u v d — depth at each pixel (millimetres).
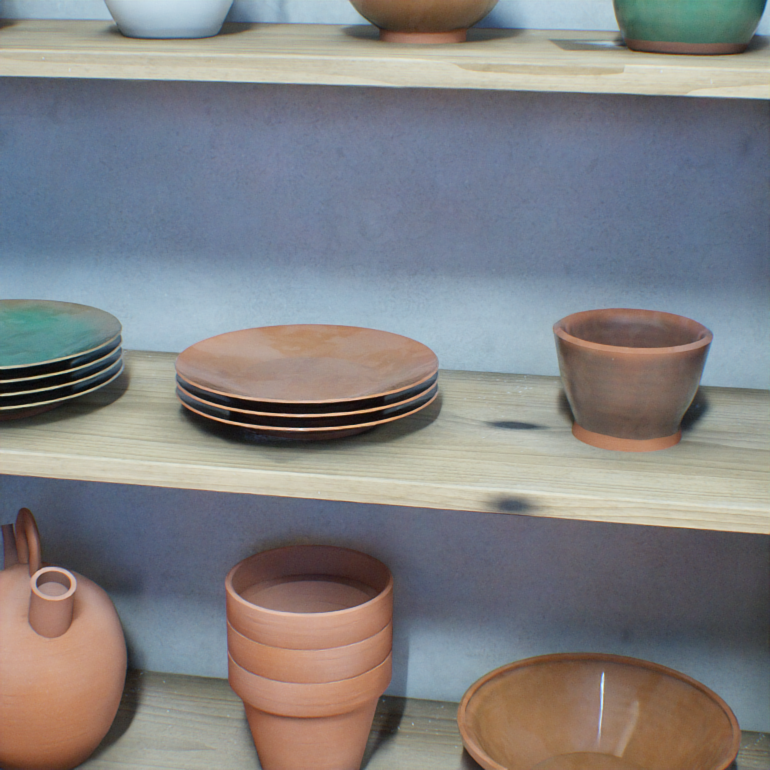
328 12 1438
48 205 1552
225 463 1263
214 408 1337
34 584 1397
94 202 1542
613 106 1416
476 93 1436
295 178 1494
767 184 1411
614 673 1546
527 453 1292
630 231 1449
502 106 1435
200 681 1675
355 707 1402
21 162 1543
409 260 1498
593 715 1537
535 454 1290
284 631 1365
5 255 1578
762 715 1578
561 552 1563
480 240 1479
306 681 1378
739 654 1561
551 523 1556
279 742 1425
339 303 1526
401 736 1568
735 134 1403
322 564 1509
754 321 1453
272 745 1433
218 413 1320
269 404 1285
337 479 1236
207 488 1261
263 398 1285
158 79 1162
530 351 1504
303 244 1514
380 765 1515
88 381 1410
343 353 1435
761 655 1557
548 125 1432
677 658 1576
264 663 1383
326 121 1471
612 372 1262
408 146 1464
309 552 1505
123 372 1503
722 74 1083
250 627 1382
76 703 1439
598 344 1262
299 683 1380
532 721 1521
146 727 1580
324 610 1508
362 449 1298
